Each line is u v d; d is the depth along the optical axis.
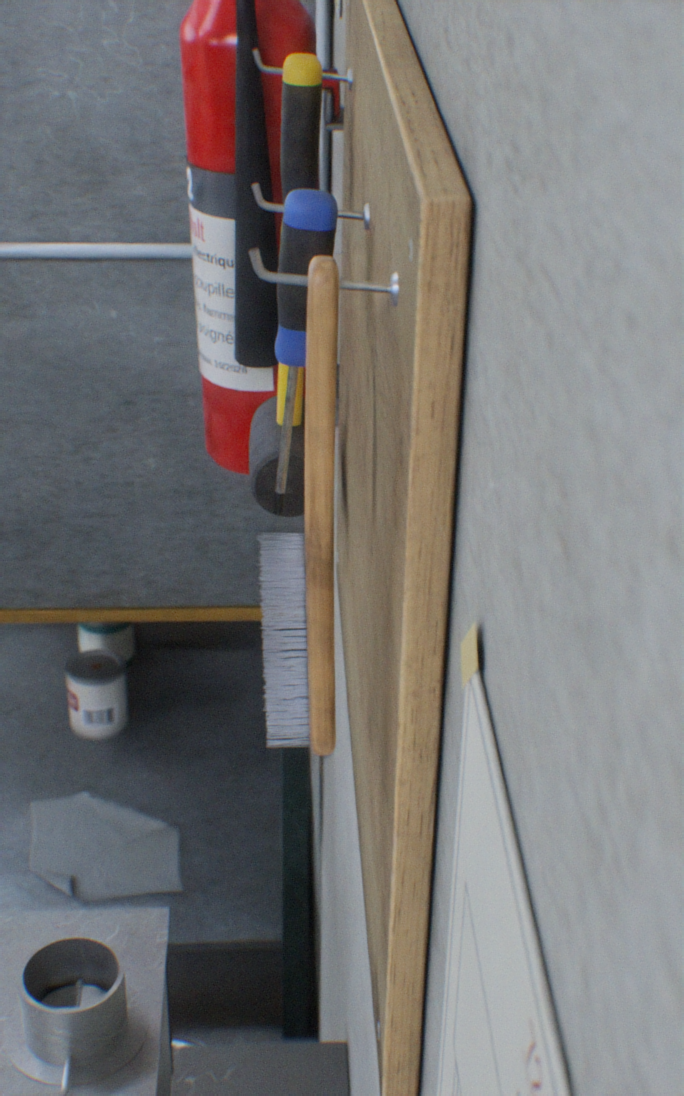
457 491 0.642
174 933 2.476
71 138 1.750
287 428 0.921
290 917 2.391
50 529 2.004
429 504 0.636
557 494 0.422
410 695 0.684
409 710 0.688
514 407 0.493
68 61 1.708
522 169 0.474
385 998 0.787
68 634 3.209
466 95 0.602
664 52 0.306
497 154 0.524
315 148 1.020
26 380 1.896
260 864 2.621
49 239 1.808
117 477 1.971
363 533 0.930
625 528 0.343
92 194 1.784
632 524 0.336
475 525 0.588
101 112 1.738
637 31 0.328
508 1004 0.497
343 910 1.660
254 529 2.022
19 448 1.942
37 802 2.744
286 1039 2.525
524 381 0.474
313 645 0.758
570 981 0.410
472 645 0.574
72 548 2.020
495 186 0.529
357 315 0.970
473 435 0.591
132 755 2.867
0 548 2.013
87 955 1.205
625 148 0.339
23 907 2.518
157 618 2.076
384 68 0.746
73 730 2.927
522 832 0.485
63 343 1.875
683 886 0.297
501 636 0.525
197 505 1.999
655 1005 0.320
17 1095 1.121
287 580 0.750
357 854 1.389
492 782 0.528
